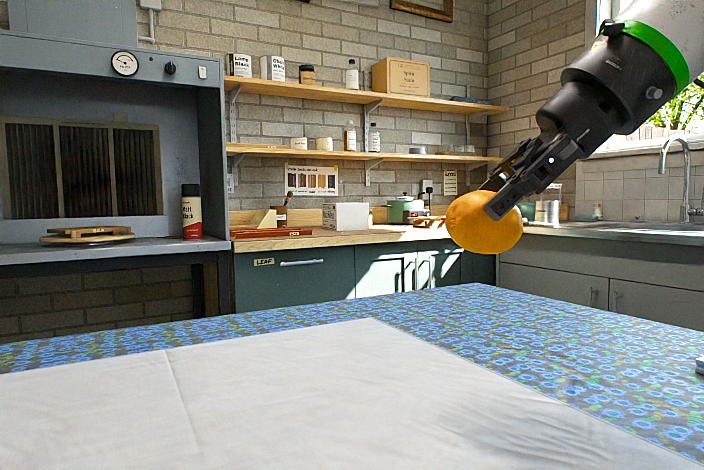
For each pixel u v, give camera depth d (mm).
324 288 1778
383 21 2520
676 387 592
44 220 1636
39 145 1644
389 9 2533
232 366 690
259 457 445
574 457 436
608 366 668
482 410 535
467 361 695
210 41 2092
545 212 2056
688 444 457
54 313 1867
